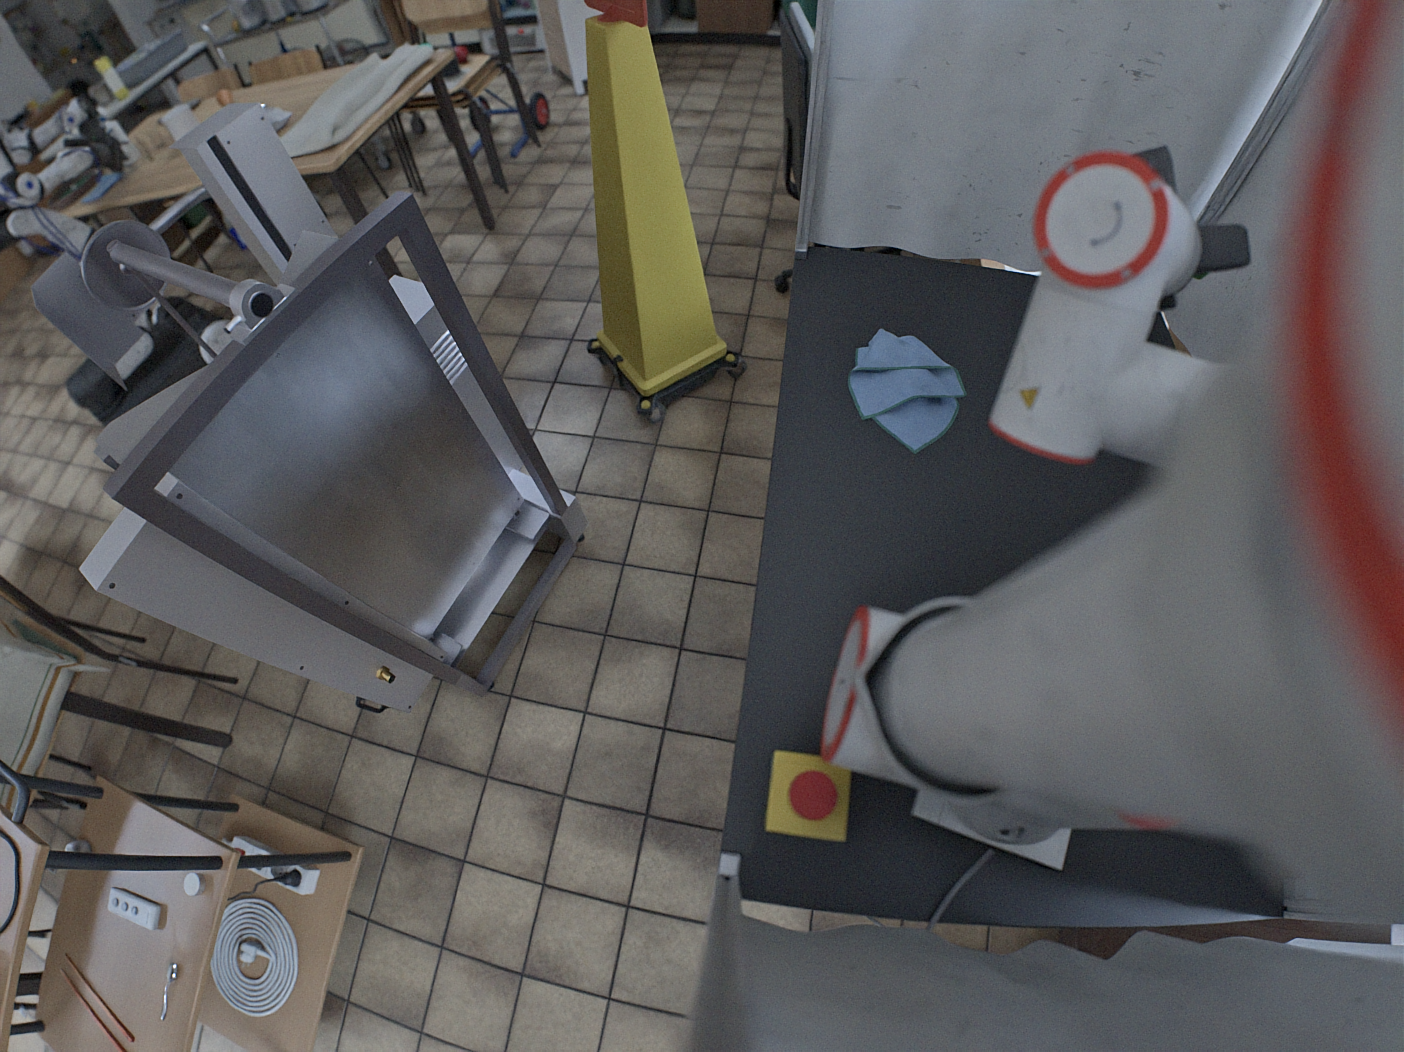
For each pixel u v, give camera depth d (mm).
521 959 1089
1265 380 64
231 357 525
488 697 1372
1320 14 379
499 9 2030
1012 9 522
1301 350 53
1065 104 601
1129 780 112
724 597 1471
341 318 729
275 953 988
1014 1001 258
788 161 1542
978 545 614
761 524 1566
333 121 1329
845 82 645
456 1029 1015
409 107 2092
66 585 1574
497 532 1322
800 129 1311
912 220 810
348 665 924
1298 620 53
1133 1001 266
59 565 1615
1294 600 53
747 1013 152
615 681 1380
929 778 291
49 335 2346
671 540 1556
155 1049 594
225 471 649
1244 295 626
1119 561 113
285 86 1720
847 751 349
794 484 662
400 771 1289
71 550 1646
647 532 1571
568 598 1489
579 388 1832
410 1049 989
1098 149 645
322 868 1086
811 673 558
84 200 1502
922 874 465
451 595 1241
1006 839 444
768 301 1988
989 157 695
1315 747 50
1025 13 525
